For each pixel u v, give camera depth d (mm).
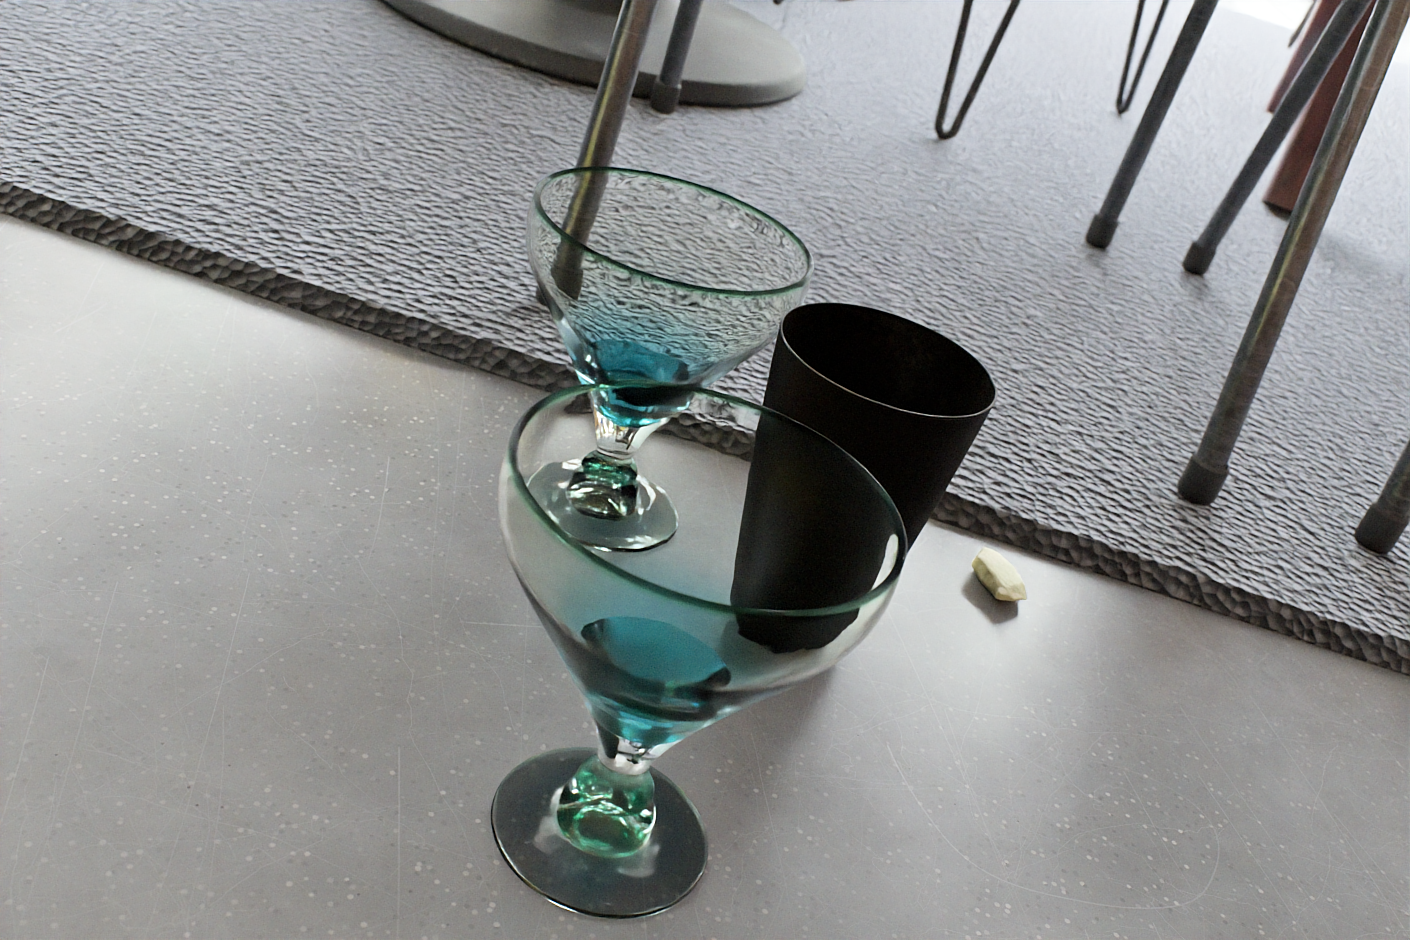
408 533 609
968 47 1812
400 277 794
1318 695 697
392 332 753
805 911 484
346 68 1079
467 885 455
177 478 599
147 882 423
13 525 545
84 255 743
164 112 908
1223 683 683
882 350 596
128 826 439
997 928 502
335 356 723
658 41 1289
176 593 537
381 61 1117
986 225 1175
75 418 616
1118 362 984
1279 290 774
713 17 1428
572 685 553
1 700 468
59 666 488
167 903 419
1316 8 1895
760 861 499
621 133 1124
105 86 919
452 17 1210
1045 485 788
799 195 1111
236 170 860
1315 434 967
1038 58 1876
